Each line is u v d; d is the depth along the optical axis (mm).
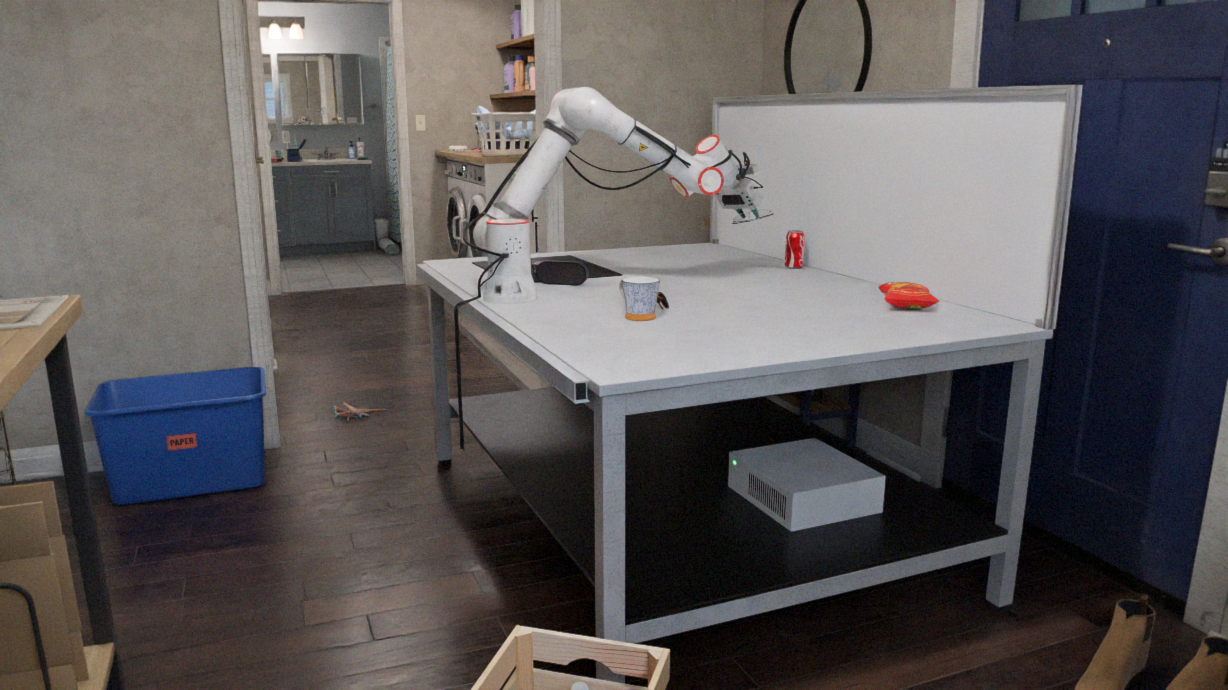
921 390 3101
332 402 4025
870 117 2628
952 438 2979
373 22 8627
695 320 2202
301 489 3077
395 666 2075
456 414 3147
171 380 3230
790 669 2058
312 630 2222
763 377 1823
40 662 1540
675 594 1932
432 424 3732
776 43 3729
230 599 2364
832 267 2873
